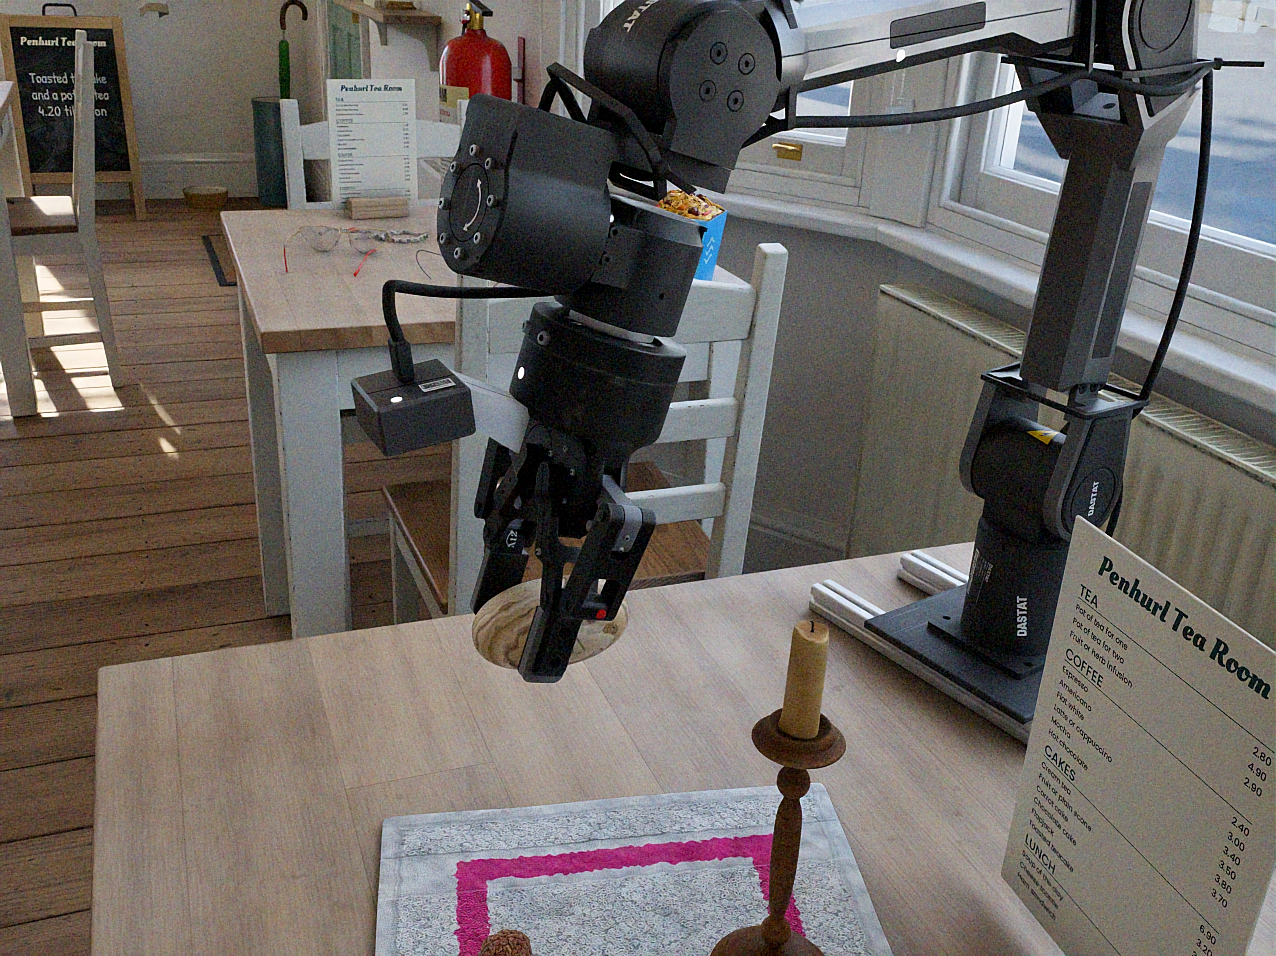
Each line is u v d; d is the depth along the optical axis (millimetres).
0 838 1735
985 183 1936
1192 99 686
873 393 2009
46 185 5468
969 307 1857
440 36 3159
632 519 537
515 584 640
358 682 804
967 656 821
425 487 1797
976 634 826
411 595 1840
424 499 1759
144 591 2385
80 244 3212
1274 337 1415
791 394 2314
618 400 547
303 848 657
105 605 2329
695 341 1379
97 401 3292
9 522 2623
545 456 589
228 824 672
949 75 1928
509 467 606
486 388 555
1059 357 746
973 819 707
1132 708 536
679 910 623
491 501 638
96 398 3312
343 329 1513
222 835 664
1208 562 1392
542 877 639
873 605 891
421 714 774
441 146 2403
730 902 630
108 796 688
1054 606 806
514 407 552
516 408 553
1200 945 507
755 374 1422
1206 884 501
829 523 2351
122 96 5134
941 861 673
